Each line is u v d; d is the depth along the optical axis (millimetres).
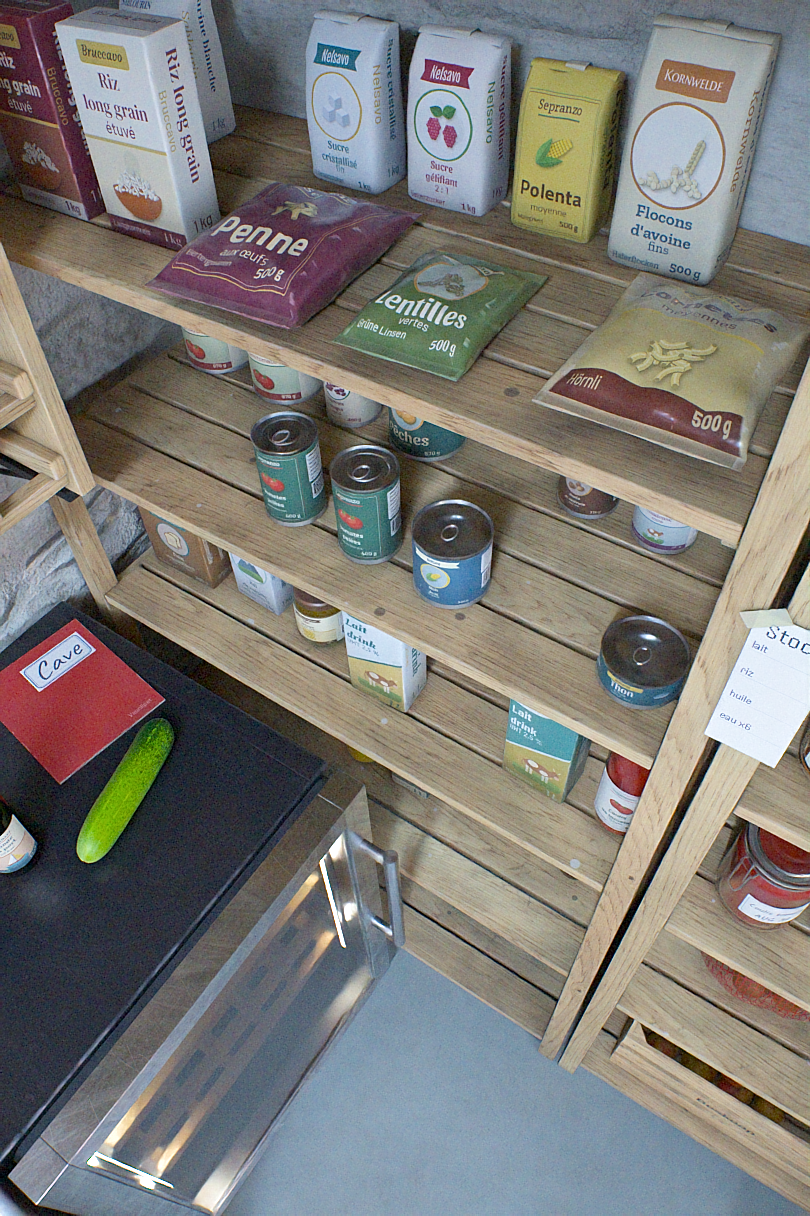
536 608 897
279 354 698
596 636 871
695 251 714
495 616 891
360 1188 1511
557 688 832
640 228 726
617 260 761
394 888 1215
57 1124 855
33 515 1225
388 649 1076
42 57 734
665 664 803
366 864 1251
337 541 968
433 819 1437
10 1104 864
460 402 638
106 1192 945
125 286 763
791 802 746
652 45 644
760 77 616
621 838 1047
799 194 760
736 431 555
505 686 837
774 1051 1188
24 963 958
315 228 709
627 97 789
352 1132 1570
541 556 944
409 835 1420
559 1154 1537
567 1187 1502
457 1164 1532
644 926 1010
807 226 774
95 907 999
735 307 649
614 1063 1544
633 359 591
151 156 737
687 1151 1531
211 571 1301
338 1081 1628
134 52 669
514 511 990
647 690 789
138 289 759
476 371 662
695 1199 1482
